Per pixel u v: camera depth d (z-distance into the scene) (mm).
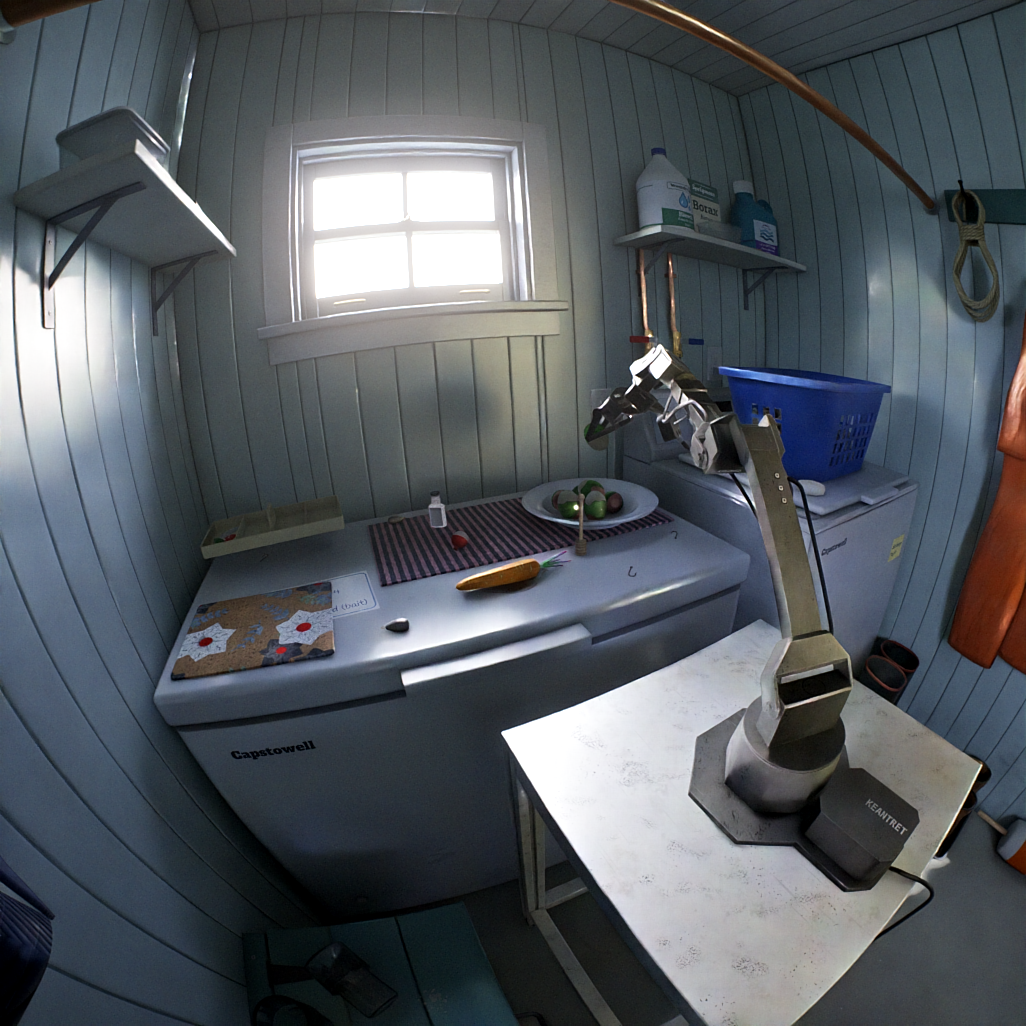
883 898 202
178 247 569
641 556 778
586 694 704
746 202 1067
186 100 561
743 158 1141
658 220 976
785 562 401
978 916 343
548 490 1021
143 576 573
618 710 544
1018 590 584
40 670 259
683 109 1008
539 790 435
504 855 818
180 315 787
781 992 161
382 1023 303
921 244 708
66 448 376
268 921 508
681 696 552
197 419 884
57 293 315
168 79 425
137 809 340
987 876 421
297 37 584
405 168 931
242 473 968
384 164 908
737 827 340
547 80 860
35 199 195
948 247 629
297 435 994
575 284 1114
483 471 1197
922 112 473
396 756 610
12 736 182
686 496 1064
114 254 454
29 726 212
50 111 167
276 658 539
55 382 342
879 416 1043
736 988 181
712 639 789
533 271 1049
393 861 705
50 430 337
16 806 149
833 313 1103
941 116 430
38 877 130
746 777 366
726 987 185
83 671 342
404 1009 331
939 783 290
